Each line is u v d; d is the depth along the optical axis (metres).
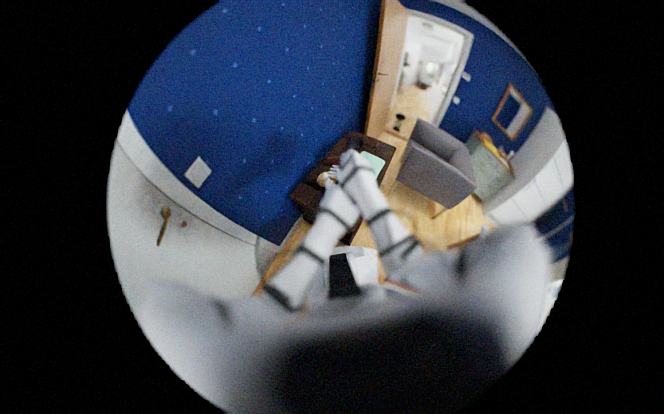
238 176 0.498
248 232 0.688
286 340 0.064
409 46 2.543
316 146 0.992
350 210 0.387
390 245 0.295
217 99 0.231
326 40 0.389
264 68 0.299
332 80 0.686
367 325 0.082
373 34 0.575
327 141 1.102
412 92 3.945
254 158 0.541
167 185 0.177
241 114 0.359
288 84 0.455
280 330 0.066
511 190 0.821
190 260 0.325
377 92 1.089
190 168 0.256
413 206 1.451
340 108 0.987
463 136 1.300
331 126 1.027
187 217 0.297
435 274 0.180
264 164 0.620
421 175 1.013
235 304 0.136
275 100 0.459
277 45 0.250
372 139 1.208
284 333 0.067
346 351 0.057
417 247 0.296
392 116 2.462
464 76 0.637
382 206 0.345
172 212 0.222
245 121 0.394
